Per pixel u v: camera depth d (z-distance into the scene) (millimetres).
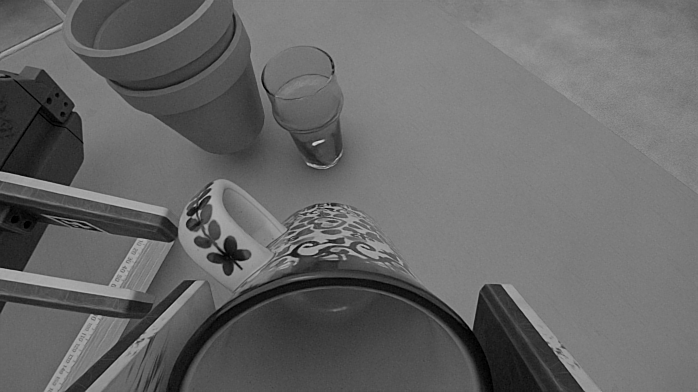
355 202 352
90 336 283
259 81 454
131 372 62
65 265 356
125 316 97
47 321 328
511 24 1520
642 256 294
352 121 403
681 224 302
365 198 352
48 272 354
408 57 443
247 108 311
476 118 384
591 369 259
